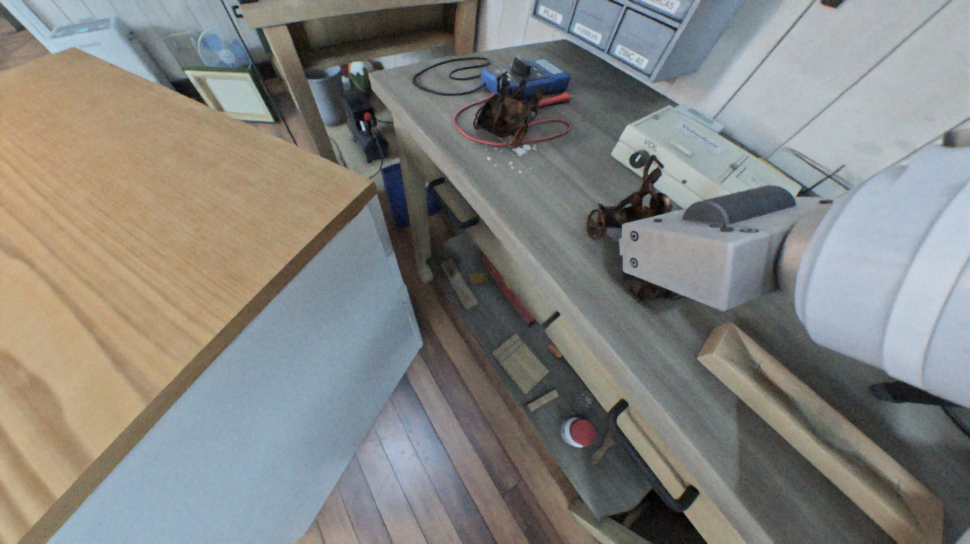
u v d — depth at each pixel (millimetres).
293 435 386
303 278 267
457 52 869
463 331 1012
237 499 319
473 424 852
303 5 558
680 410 203
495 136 371
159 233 243
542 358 807
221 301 215
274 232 255
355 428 670
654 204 247
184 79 1597
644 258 184
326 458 567
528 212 300
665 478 276
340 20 745
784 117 377
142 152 300
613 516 614
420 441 815
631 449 255
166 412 188
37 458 148
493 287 920
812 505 173
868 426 204
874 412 211
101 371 178
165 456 200
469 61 494
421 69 462
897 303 84
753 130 414
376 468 768
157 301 210
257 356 252
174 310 207
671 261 162
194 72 1327
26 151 288
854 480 167
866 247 92
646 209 277
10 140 296
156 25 1368
